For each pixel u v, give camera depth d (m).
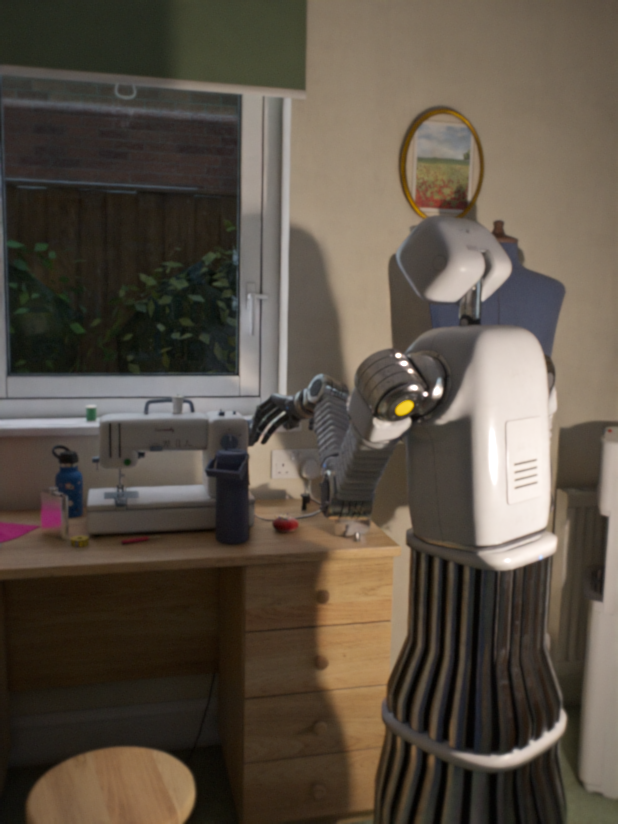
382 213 2.341
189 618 2.300
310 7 2.215
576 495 2.511
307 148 2.264
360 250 2.340
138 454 1.995
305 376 2.351
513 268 2.084
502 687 1.339
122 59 2.103
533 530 1.396
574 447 2.595
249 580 1.866
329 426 1.655
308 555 1.871
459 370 1.299
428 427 1.327
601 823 2.087
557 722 1.435
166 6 2.112
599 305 2.549
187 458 2.300
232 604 2.062
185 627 2.301
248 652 1.889
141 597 2.259
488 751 1.322
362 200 2.321
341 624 1.942
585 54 2.425
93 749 2.329
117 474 2.259
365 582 1.936
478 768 1.320
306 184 2.277
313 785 1.972
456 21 2.317
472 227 1.416
